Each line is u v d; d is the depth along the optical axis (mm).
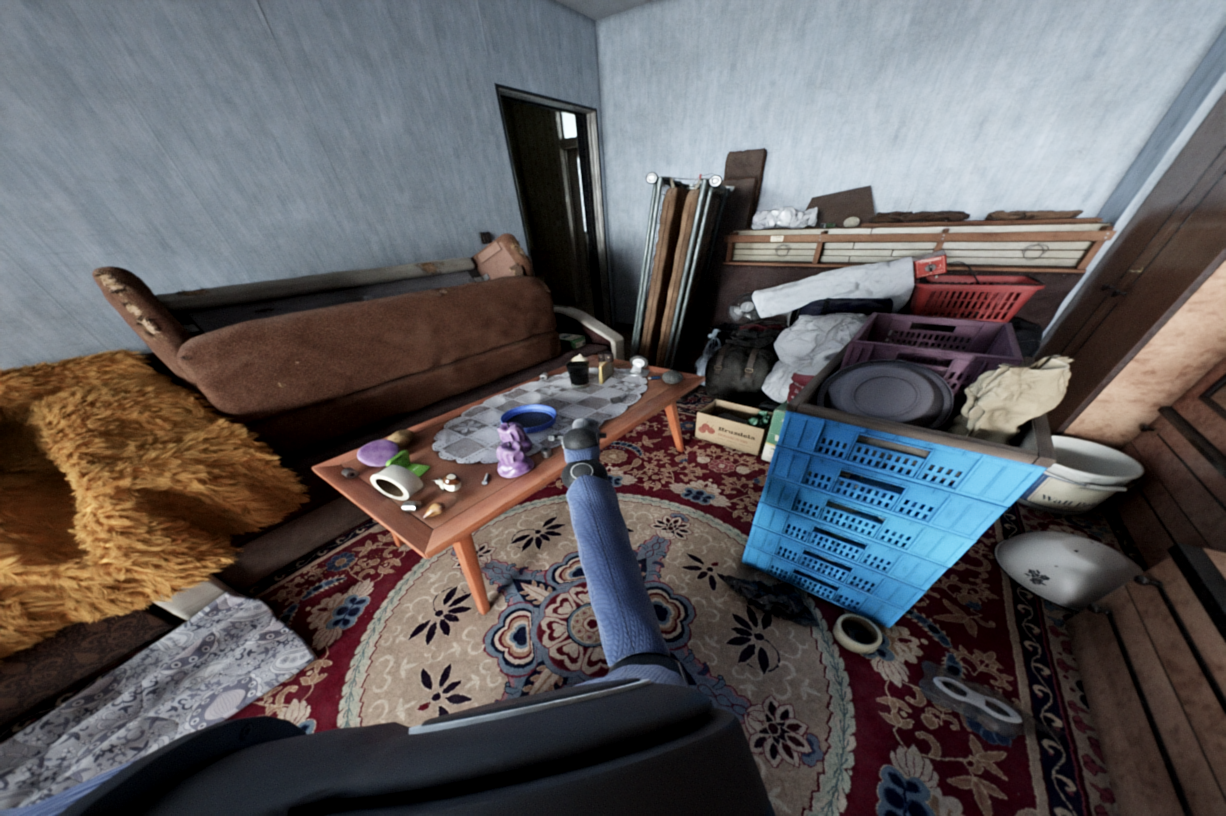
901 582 934
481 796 87
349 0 1577
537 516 1514
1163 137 1608
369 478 1072
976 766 795
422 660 1037
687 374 1639
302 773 109
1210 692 665
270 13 1423
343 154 1732
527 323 1923
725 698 925
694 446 1909
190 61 1319
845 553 990
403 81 1815
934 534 815
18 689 916
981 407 701
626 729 103
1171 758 679
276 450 1325
